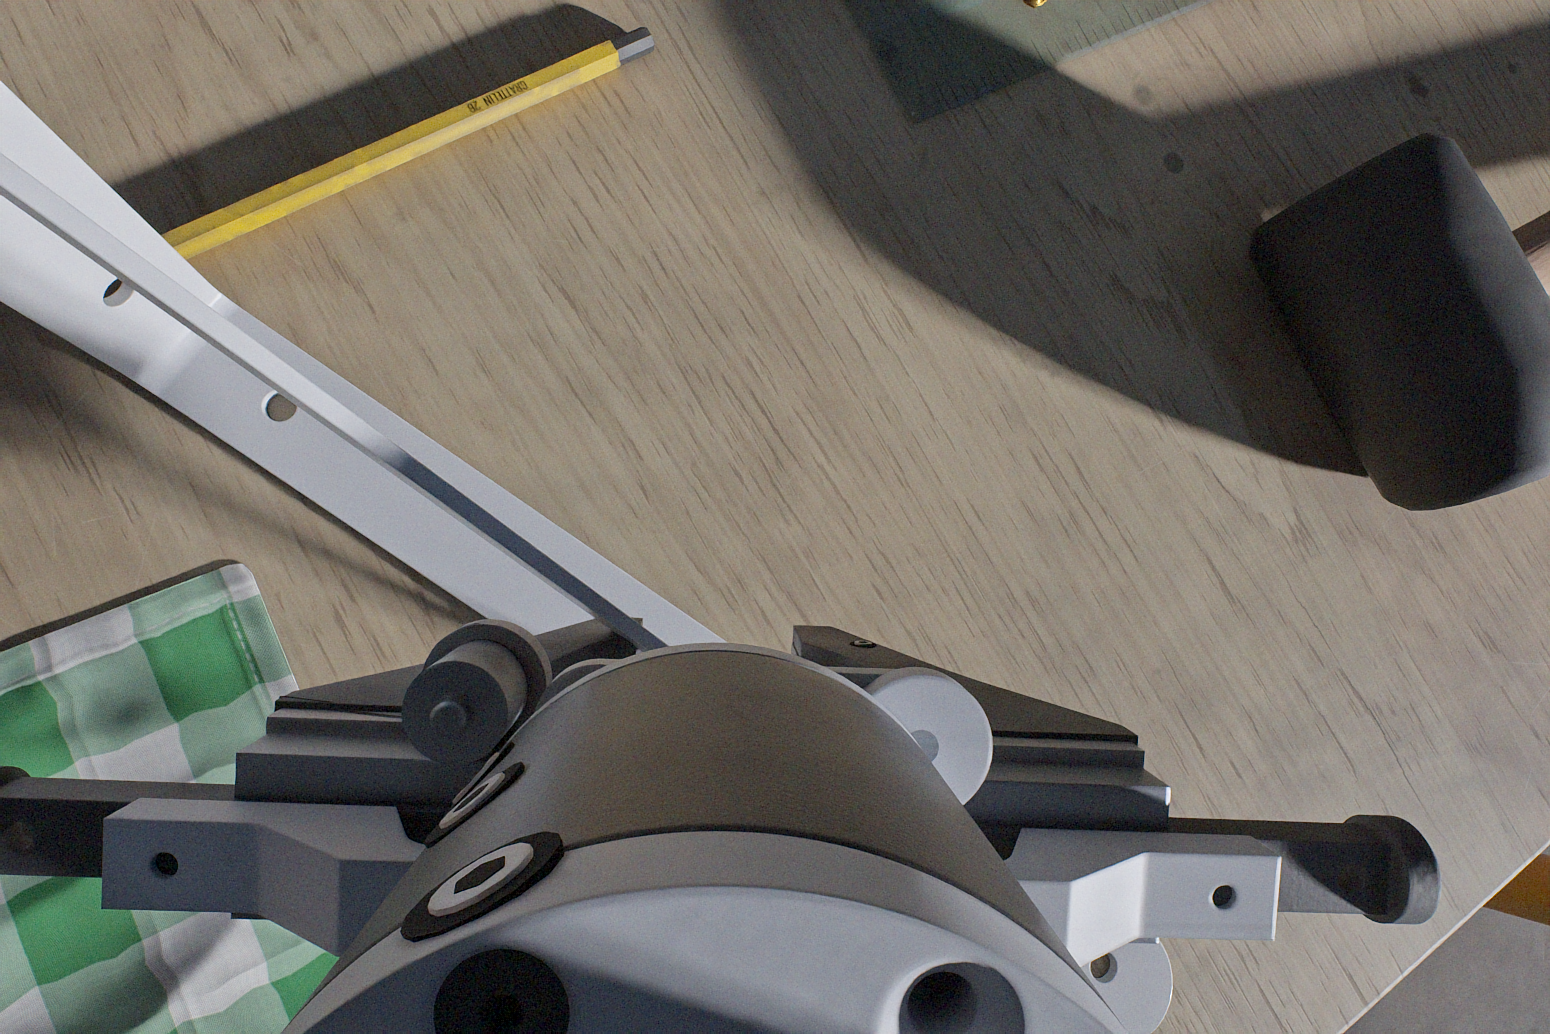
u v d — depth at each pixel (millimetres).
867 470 258
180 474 222
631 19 266
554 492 239
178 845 96
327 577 225
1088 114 293
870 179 273
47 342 221
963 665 254
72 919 201
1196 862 102
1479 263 239
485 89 254
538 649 114
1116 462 274
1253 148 304
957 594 257
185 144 235
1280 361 292
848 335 263
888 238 271
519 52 258
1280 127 308
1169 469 277
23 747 205
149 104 235
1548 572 299
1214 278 292
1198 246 293
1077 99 293
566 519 239
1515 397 237
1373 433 262
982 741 96
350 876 89
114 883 95
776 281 262
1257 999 255
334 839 93
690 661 85
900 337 267
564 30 261
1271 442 286
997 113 286
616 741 62
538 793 56
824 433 257
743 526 248
